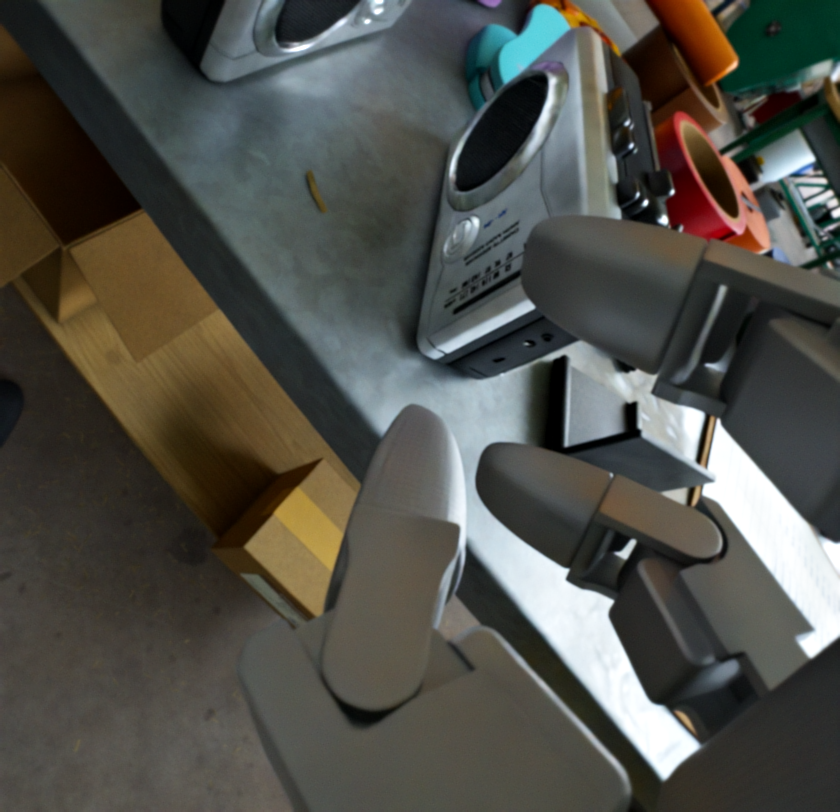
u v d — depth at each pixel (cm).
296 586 62.9
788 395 6.6
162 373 76.1
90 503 80.9
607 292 8.6
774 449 6.8
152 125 15.4
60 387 82.9
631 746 20.2
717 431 31.2
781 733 5.5
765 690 7.9
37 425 79.2
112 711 73.6
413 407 9.2
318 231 18.0
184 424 76.0
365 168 20.2
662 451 18.6
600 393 24.3
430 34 26.1
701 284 7.7
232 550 64.9
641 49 39.7
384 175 20.7
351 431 17.9
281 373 18.4
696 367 9.3
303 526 65.7
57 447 80.2
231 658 86.5
